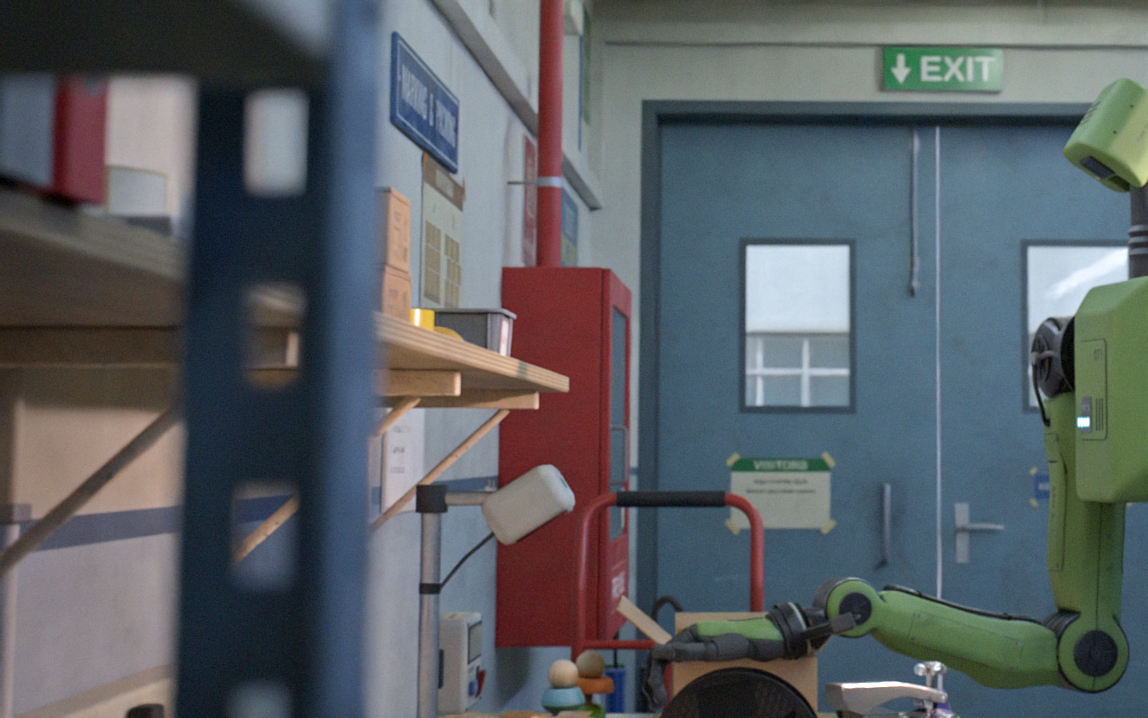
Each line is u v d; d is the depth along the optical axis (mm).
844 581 2349
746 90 6355
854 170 6491
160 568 1908
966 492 6401
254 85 430
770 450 6397
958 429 6420
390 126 3032
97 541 1731
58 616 1638
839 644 6344
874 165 6494
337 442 389
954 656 2372
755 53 6367
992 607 6369
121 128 1788
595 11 6365
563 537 4215
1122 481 2236
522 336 4253
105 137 856
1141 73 6395
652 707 2291
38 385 1591
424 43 3323
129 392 1814
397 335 1576
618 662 5919
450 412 3606
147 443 1352
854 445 6406
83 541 1696
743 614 3635
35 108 776
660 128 6464
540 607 4199
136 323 1316
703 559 6358
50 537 1619
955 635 2369
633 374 6258
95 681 1729
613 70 6349
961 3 6401
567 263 5597
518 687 4591
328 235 393
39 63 427
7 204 776
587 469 4230
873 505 6389
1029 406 6430
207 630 421
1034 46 6394
